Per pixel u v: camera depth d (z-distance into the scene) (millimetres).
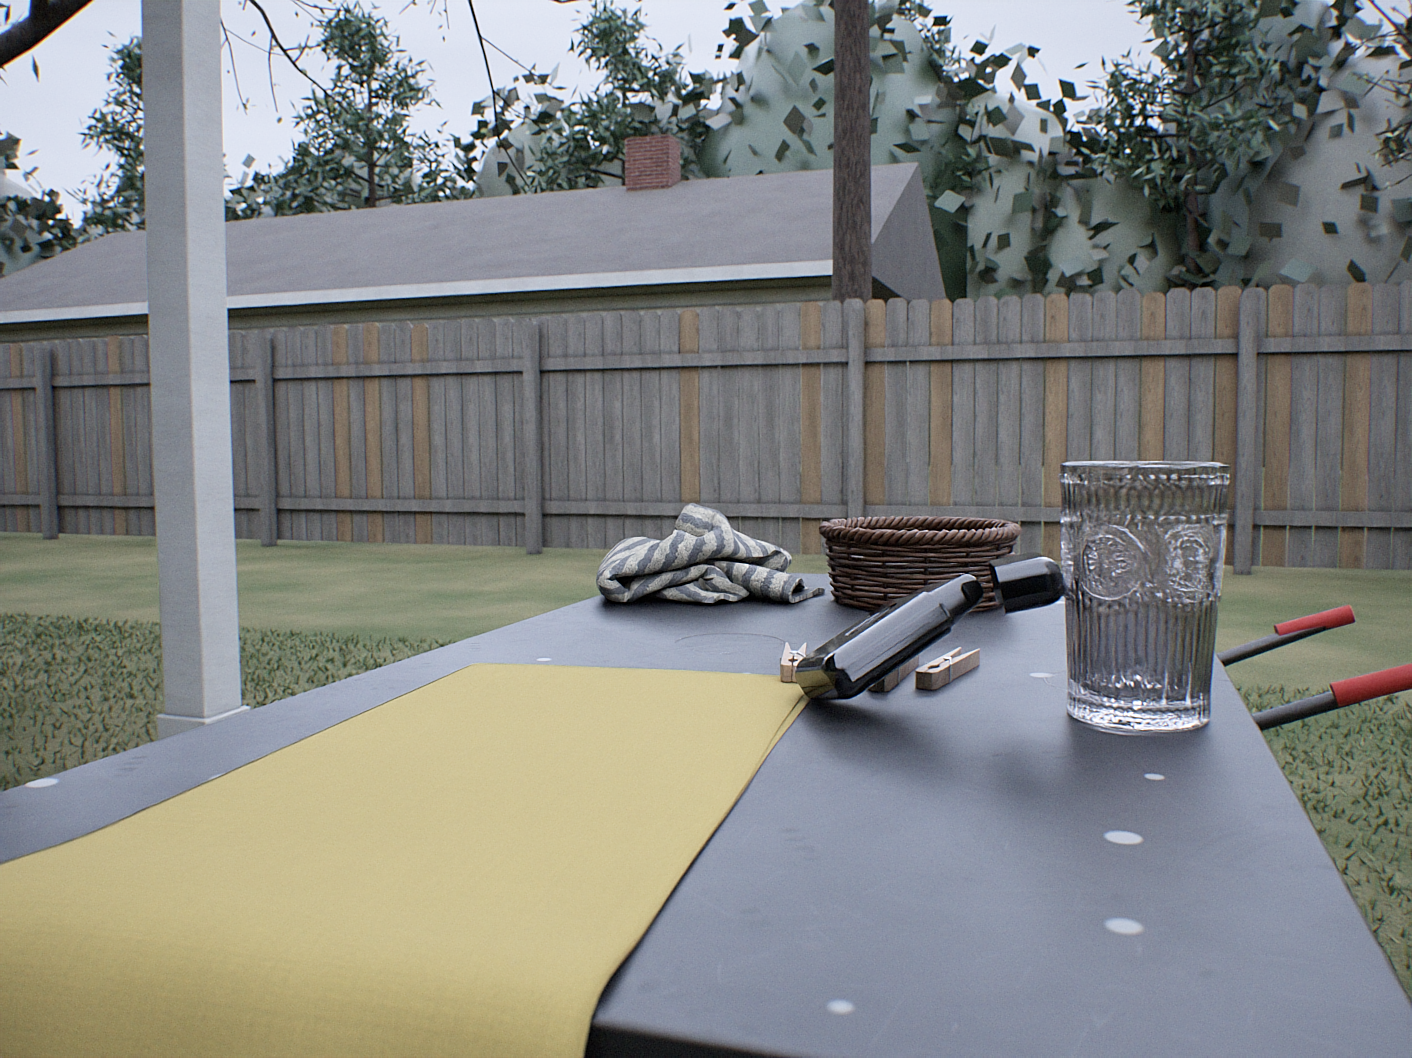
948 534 889
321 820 419
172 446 2920
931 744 525
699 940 322
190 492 2911
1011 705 598
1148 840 396
